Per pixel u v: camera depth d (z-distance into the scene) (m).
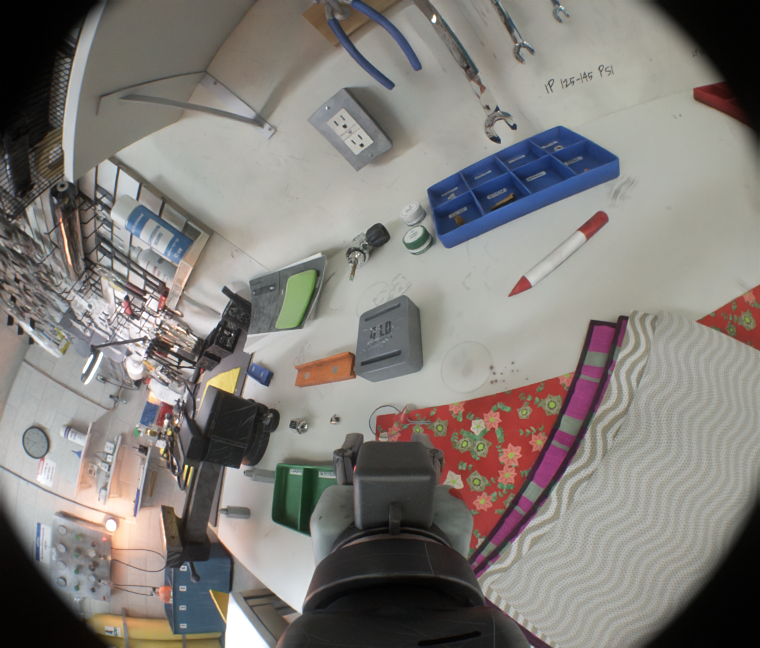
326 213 0.444
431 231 0.343
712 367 0.059
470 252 0.272
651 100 0.137
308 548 0.197
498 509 0.128
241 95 0.242
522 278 0.196
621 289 0.138
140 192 0.342
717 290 0.069
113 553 0.715
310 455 0.274
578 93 0.195
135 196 0.336
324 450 0.264
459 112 0.273
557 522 0.092
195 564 1.083
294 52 0.199
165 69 0.123
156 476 1.500
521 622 0.060
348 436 0.162
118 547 0.794
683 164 0.101
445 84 0.239
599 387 0.119
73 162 0.095
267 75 0.223
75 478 0.746
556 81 0.193
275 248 0.517
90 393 1.234
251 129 0.294
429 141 0.319
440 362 0.229
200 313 0.753
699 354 0.069
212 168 0.342
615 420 0.101
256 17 0.142
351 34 0.180
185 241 0.407
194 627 0.641
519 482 0.130
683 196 0.102
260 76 0.222
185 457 0.242
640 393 0.094
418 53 0.204
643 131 0.147
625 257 0.142
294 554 0.201
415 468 0.056
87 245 0.416
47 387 0.845
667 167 0.118
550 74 0.187
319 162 0.356
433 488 0.054
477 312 0.228
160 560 1.046
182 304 0.709
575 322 0.158
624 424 0.094
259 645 0.103
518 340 0.187
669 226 0.113
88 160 0.117
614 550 0.057
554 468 0.116
